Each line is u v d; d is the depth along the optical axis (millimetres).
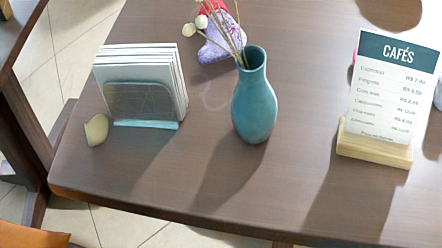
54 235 728
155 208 515
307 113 592
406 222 512
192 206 516
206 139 566
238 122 519
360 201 525
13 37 704
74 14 1913
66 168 538
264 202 521
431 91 625
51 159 1284
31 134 1132
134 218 1336
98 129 546
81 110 592
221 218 509
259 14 700
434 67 432
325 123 584
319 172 545
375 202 525
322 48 660
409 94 473
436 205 524
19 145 1126
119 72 505
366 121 527
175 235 1313
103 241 1288
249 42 663
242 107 505
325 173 544
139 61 495
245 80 478
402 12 722
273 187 532
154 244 1294
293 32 678
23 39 726
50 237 720
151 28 685
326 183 537
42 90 1636
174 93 533
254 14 700
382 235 503
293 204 521
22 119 1067
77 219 1322
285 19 694
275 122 545
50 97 1611
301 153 558
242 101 501
